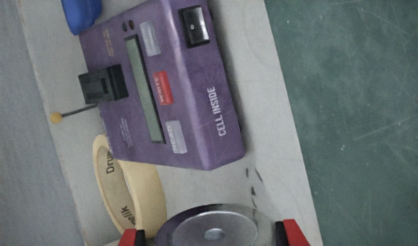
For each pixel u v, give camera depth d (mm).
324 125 321
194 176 478
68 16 581
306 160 343
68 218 642
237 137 383
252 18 354
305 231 368
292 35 323
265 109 369
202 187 471
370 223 310
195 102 371
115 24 430
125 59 432
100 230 618
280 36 332
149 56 397
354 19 280
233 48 380
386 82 274
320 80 314
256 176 399
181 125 385
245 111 389
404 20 255
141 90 419
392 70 269
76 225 646
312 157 338
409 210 283
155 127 416
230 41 381
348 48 289
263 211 404
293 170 361
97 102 471
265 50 352
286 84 340
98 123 619
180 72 369
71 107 607
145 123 433
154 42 379
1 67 613
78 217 611
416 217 280
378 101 282
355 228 322
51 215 634
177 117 387
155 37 380
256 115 379
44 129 632
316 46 309
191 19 364
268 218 401
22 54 623
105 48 459
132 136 462
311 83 321
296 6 313
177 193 515
